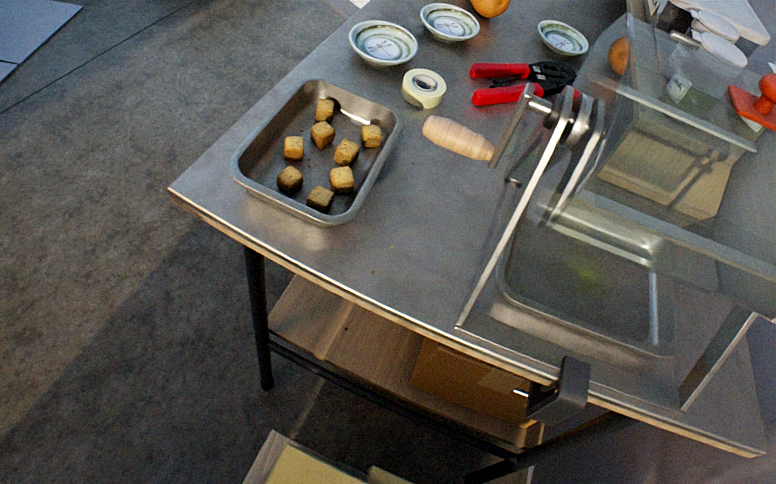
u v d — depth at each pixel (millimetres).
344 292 366
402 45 641
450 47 690
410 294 370
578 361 345
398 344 749
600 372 348
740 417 342
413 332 774
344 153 445
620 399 336
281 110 453
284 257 365
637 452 606
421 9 755
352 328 749
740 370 380
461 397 667
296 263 364
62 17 1536
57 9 1560
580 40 793
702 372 332
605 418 485
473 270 406
